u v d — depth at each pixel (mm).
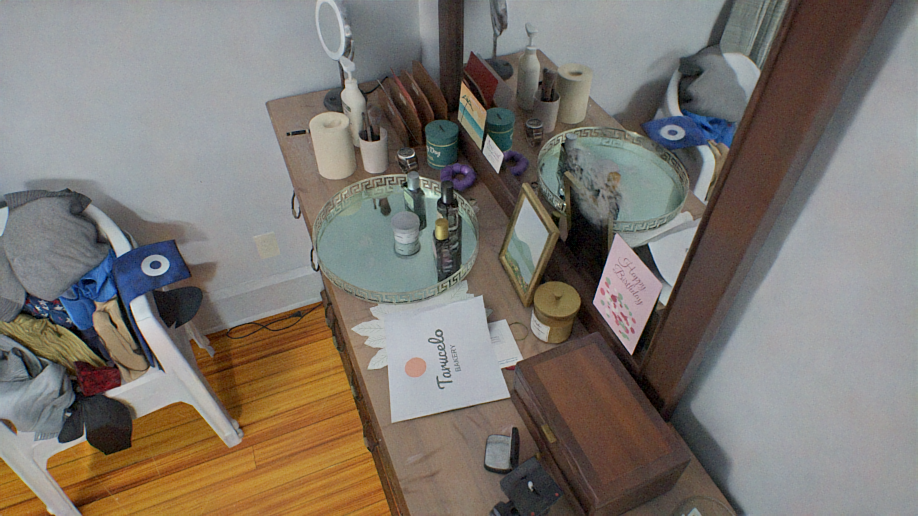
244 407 2042
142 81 1564
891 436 636
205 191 1861
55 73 1470
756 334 786
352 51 1510
